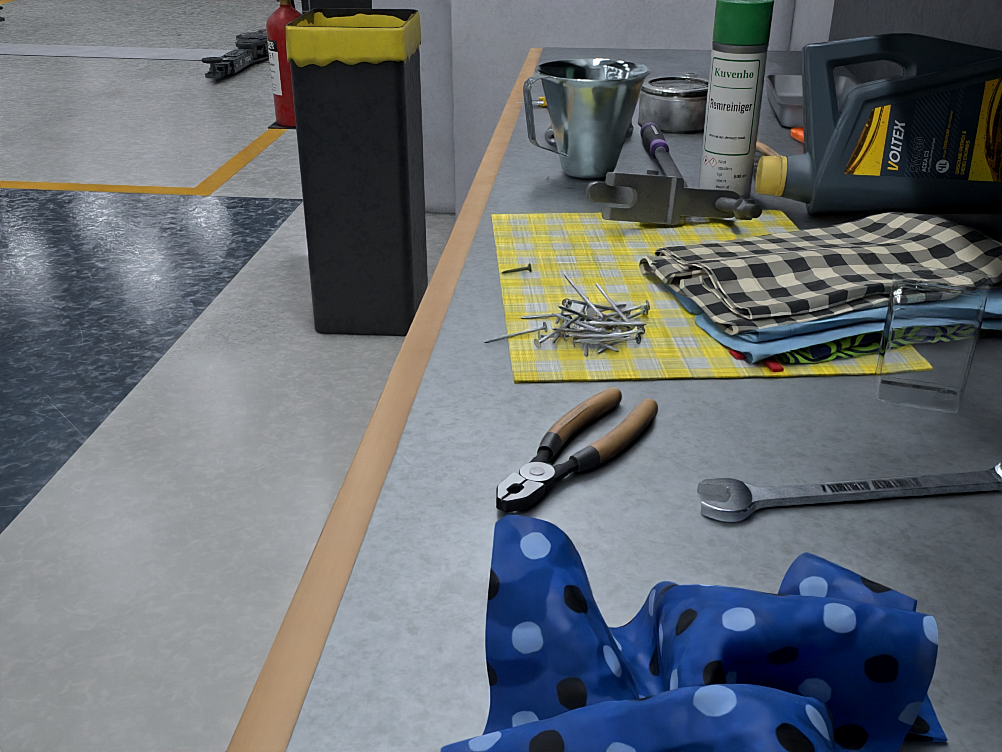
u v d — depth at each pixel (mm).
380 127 2668
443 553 627
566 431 736
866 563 620
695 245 1055
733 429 764
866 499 678
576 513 666
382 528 650
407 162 2726
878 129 1148
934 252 993
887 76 1751
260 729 504
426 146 3849
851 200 1174
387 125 2664
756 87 1203
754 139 1238
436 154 3859
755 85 1201
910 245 1006
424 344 901
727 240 1132
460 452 733
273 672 539
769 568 615
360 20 2871
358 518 664
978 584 603
